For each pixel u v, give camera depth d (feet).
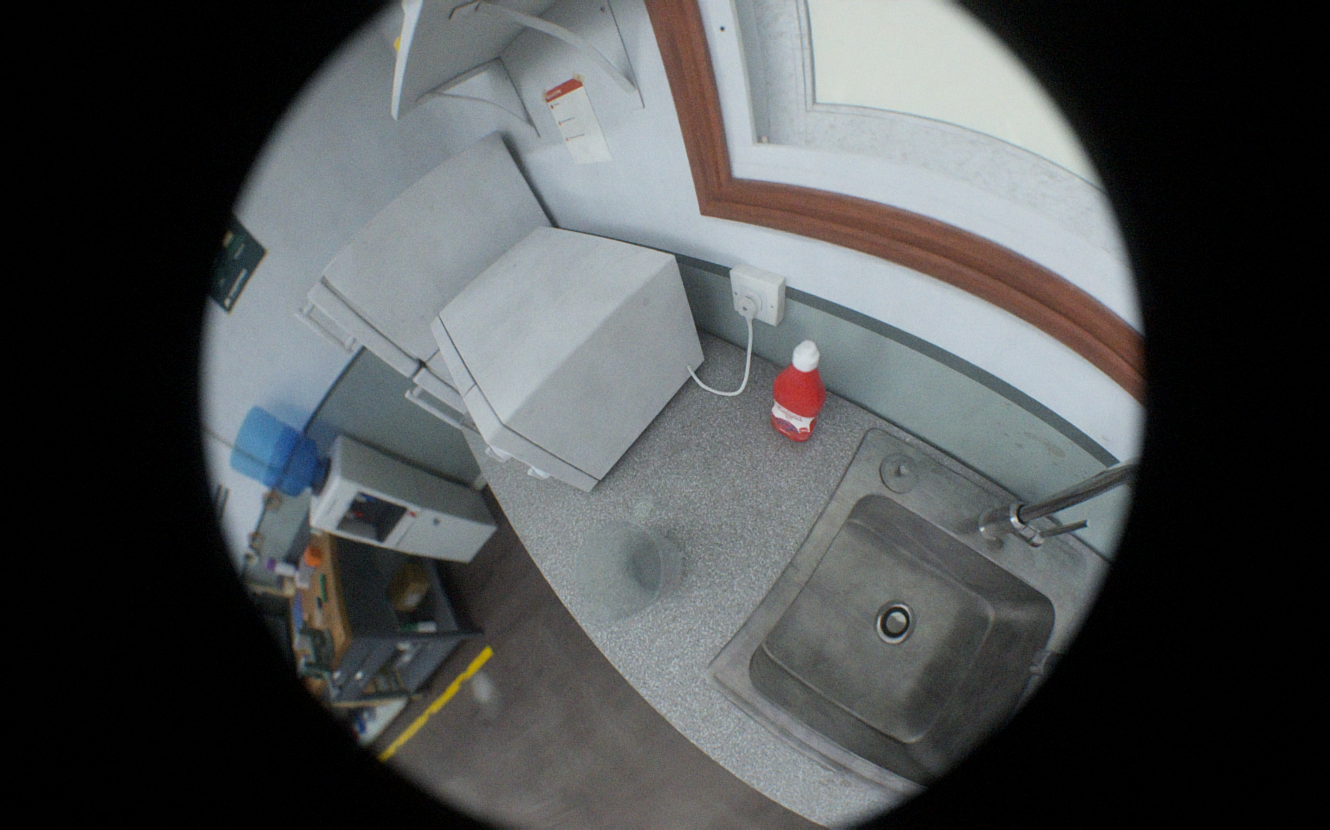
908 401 1.308
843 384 1.605
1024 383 0.736
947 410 1.141
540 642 3.663
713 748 0.847
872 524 1.609
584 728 2.799
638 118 1.096
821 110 0.771
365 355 3.032
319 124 1.334
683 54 0.699
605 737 2.689
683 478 1.639
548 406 1.170
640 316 1.338
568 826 1.677
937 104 0.508
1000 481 1.096
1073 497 0.504
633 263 1.364
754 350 2.013
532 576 4.308
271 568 1.899
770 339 1.789
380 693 2.343
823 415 1.610
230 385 1.457
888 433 1.441
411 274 1.750
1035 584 0.730
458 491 4.780
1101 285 0.332
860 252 0.961
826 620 1.437
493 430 1.032
